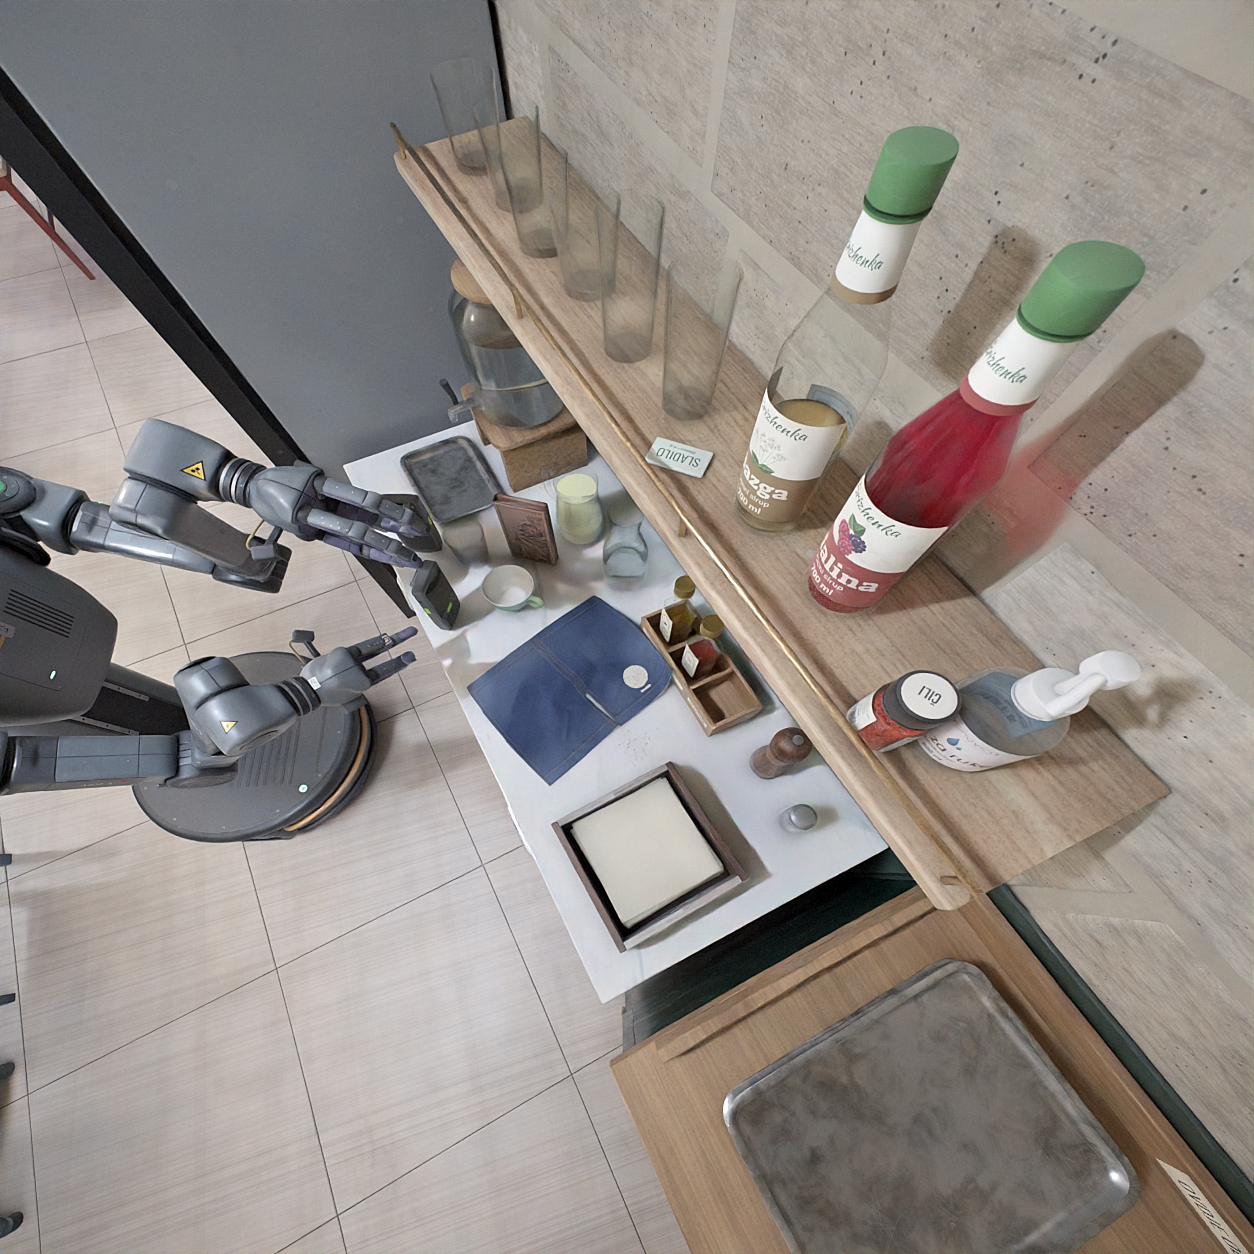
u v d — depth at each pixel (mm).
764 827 944
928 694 389
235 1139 1521
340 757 1653
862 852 926
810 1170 675
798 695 497
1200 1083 601
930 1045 719
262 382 1090
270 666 1772
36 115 731
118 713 1358
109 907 1750
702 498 586
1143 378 351
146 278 891
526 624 1107
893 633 519
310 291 996
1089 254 261
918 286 447
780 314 589
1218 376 323
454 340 1180
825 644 516
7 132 725
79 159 765
